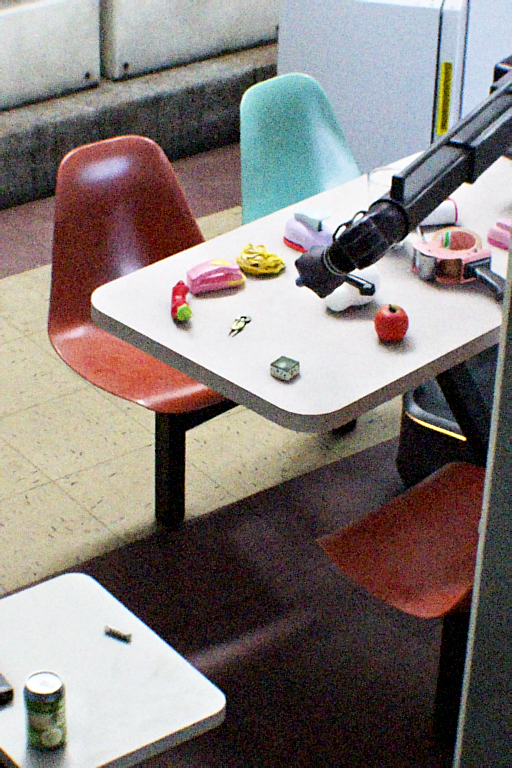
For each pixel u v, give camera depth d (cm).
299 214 404.7
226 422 488.9
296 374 364.2
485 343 380.7
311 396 357.8
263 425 488.2
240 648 413.9
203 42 620.6
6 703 326.8
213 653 412.3
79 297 432.6
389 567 363.1
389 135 516.1
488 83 592.6
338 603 428.0
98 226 433.2
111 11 597.7
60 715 314.2
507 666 311.3
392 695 402.2
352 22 502.4
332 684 404.7
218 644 414.9
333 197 427.6
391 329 372.0
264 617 423.2
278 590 431.4
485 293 392.7
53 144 585.8
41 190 590.3
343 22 502.8
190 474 469.0
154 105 602.9
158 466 444.7
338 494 463.5
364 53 506.0
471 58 584.6
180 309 376.8
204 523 452.1
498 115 381.0
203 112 615.9
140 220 438.7
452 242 402.4
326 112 472.7
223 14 620.6
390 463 475.3
